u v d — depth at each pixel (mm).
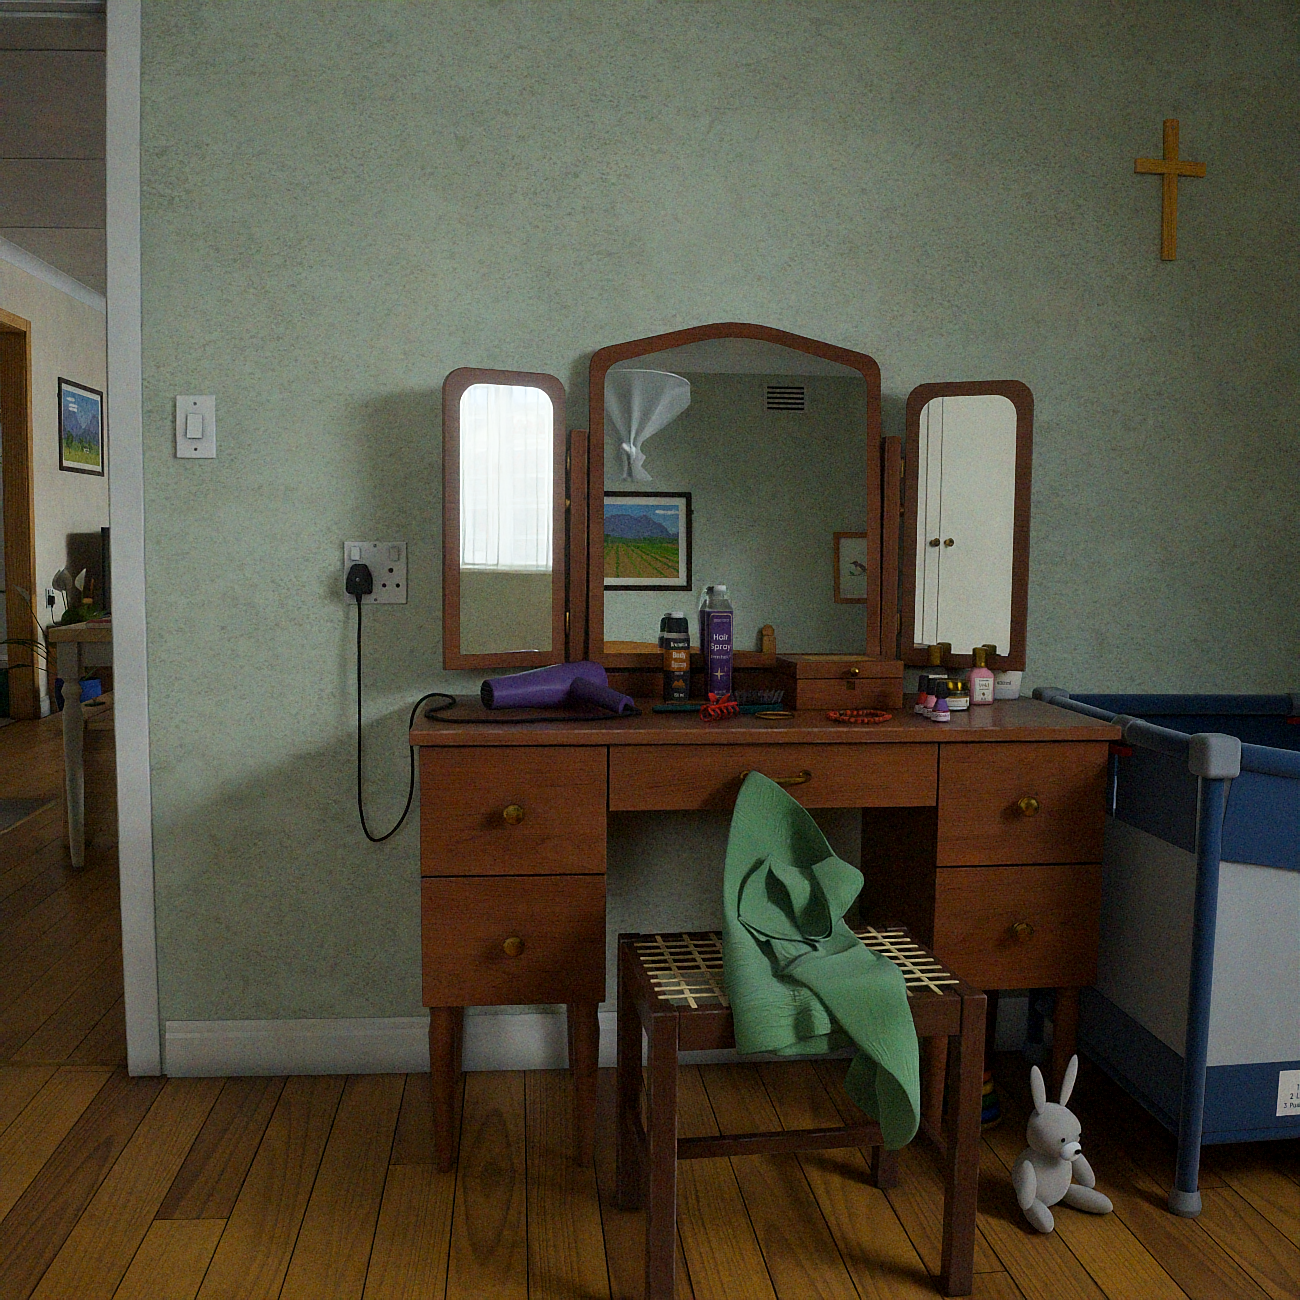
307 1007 2419
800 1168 2073
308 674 2365
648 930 2477
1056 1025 2142
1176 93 2444
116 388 2269
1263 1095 1924
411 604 2374
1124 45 2424
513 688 2134
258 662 2353
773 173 2375
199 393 2299
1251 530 2539
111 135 2229
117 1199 1931
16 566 6936
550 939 1990
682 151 2353
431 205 2314
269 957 2403
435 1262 1783
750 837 1904
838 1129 1838
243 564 2334
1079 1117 2258
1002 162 2419
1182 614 2538
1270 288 2499
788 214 2384
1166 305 2479
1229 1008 1906
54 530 7345
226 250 2282
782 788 2009
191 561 2324
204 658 2342
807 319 2406
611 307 2365
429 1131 2191
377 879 2412
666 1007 1623
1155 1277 1747
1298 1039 1924
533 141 2323
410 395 2340
